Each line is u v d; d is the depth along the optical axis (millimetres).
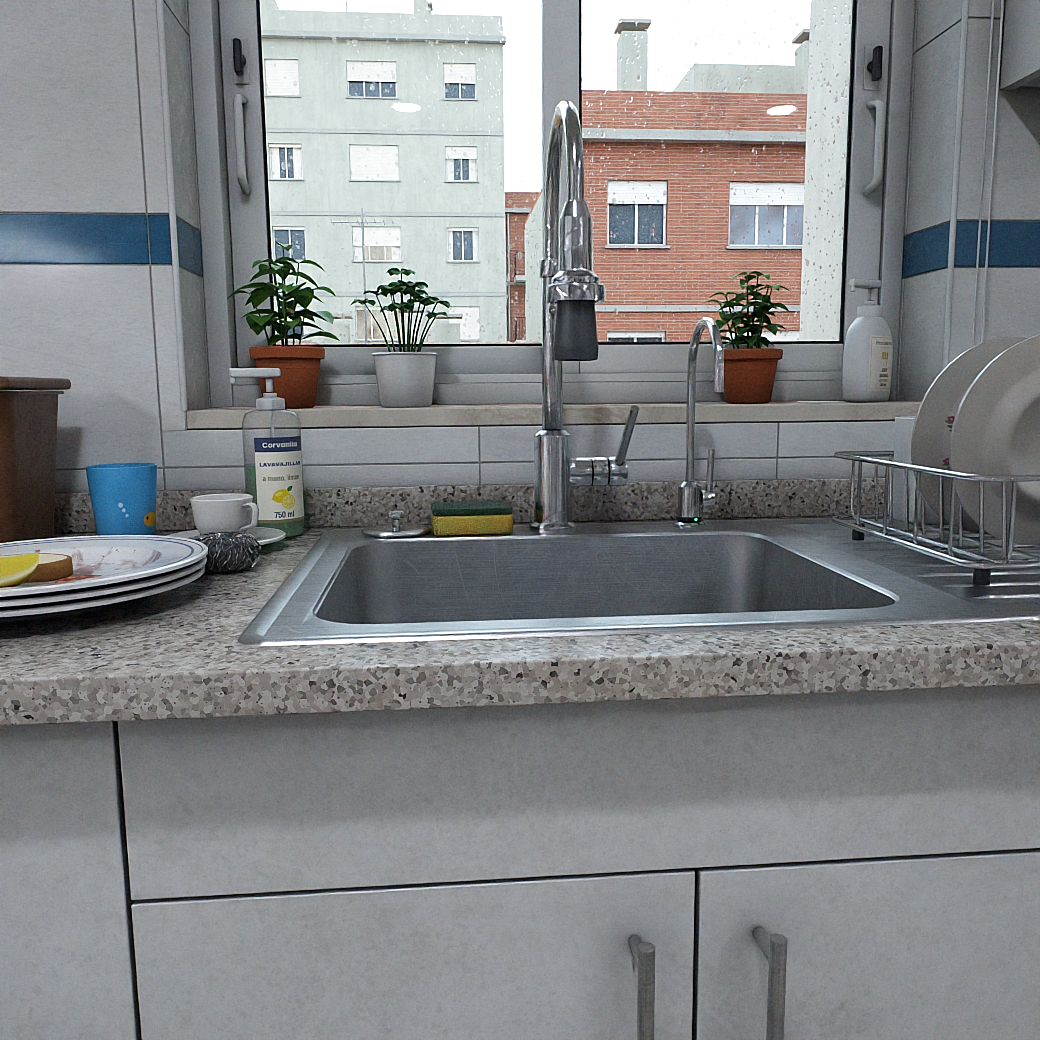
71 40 1067
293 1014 644
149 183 1096
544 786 637
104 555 832
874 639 623
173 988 633
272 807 621
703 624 652
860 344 1238
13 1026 626
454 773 630
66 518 1126
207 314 1245
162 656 598
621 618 677
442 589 1055
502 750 631
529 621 670
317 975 642
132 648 618
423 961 647
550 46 1242
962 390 890
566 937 655
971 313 1212
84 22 1065
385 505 1159
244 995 639
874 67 1266
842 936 675
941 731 659
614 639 629
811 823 660
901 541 886
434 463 1177
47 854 612
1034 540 865
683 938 664
